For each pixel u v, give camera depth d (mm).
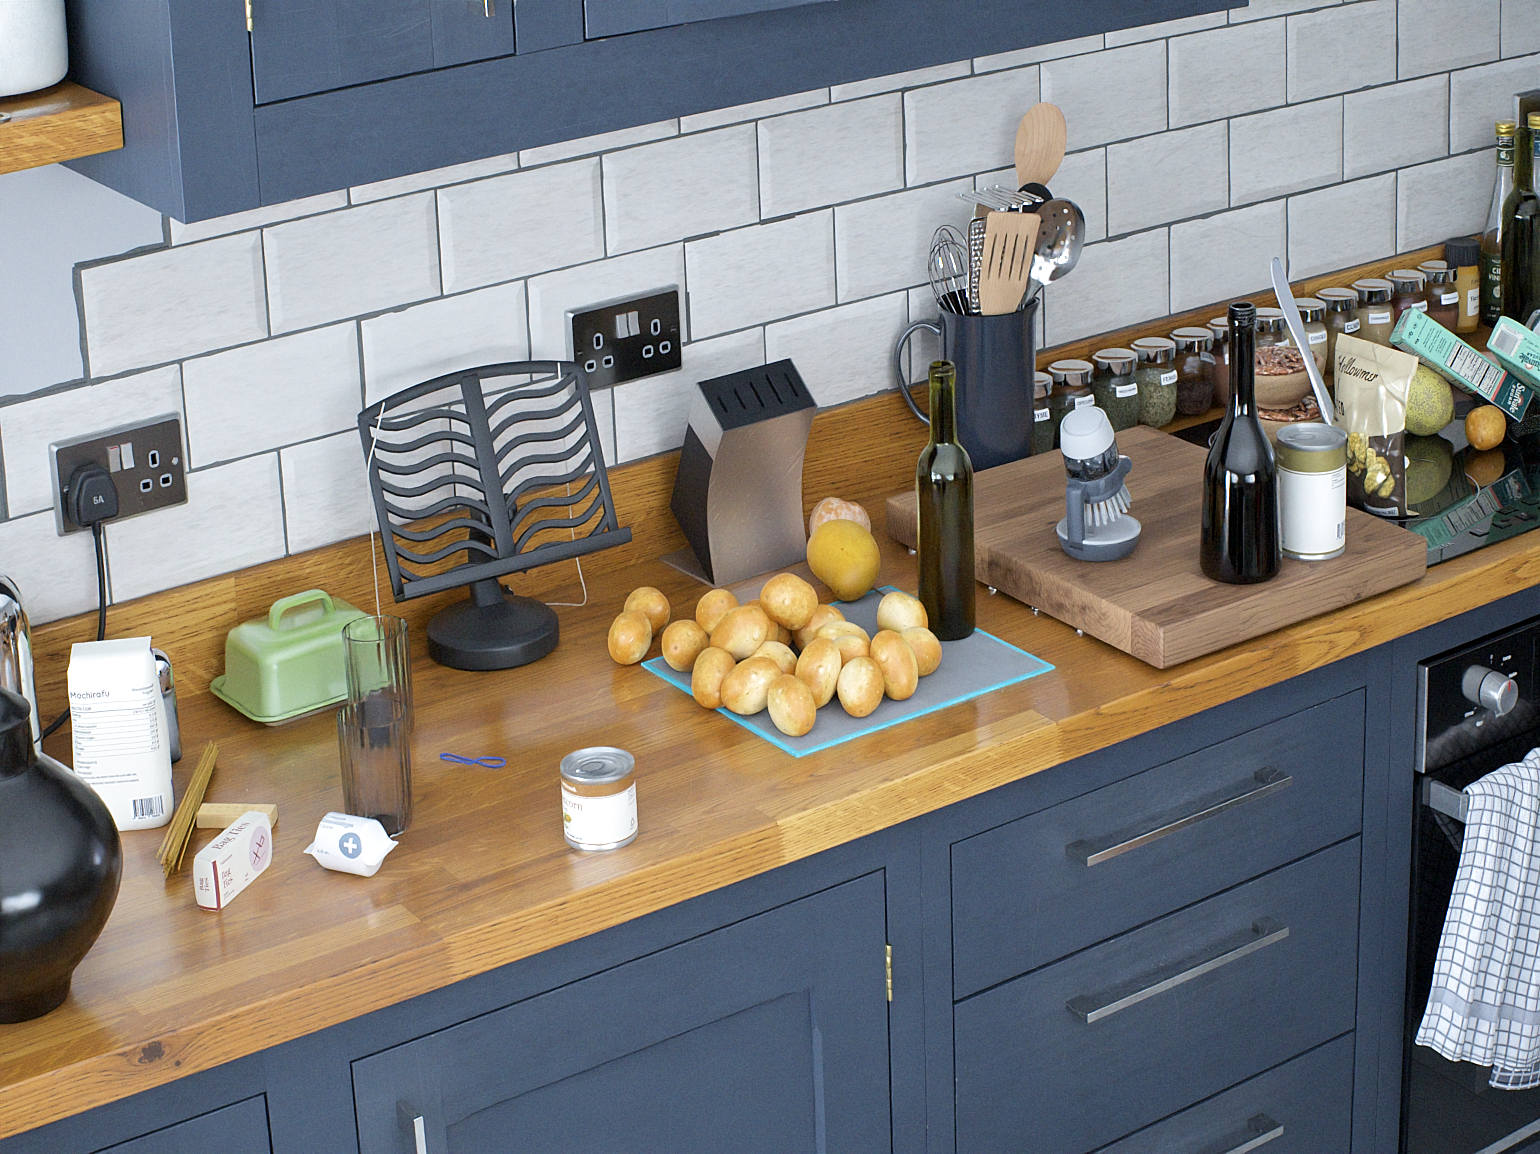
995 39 3135
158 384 3043
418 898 2692
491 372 3161
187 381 3063
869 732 2971
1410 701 3300
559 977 2731
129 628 3075
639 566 3410
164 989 2554
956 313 3555
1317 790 3245
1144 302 3769
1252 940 3191
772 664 3000
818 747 2940
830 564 3272
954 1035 3022
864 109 3465
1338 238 3938
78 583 3040
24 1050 2464
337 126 2733
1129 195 3717
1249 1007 3260
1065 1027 3106
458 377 3144
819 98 3427
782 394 3319
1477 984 3352
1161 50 3697
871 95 3469
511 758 2956
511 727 3024
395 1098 2658
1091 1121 3159
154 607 3086
